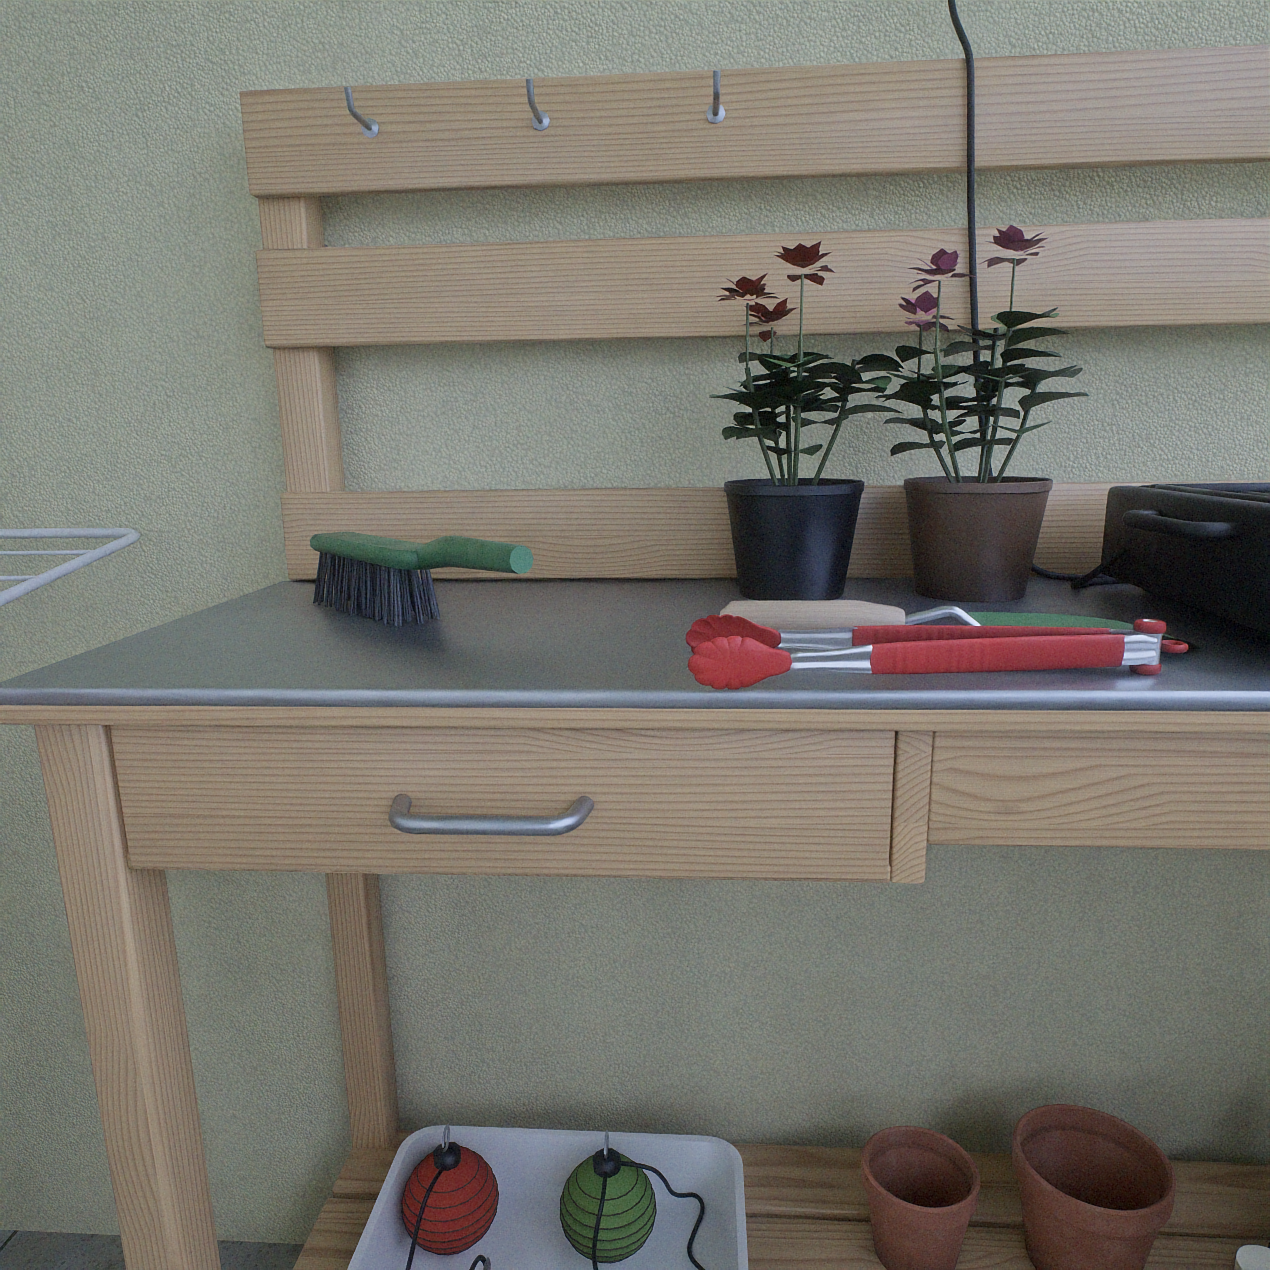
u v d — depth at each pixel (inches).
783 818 21.31
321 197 35.21
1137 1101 41.40
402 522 34.94
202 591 39.10
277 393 34.84
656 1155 38.83
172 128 35.03
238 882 42.12
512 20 33.39
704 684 19.91
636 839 21.69
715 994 41.68
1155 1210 32.46
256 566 38.69
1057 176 33.28
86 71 34.79
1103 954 39.92
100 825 22.61
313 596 32.64
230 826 22.37
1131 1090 41.29
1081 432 35.18
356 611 28.94
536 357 35.98
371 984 40.30
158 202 35.67
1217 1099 41.09
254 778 22.03
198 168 35.29
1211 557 24.45
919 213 33.87
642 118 31.24
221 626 27.69
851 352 35.12
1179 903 39.15
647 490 34.04
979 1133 42.33
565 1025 42.59
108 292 36.58
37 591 39.63
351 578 29.38
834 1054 41.94
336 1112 44.56
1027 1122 36.87
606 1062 42.88
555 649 24.04
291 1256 45.80
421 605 28.49
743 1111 42.95
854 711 19.98
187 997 43.69
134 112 35.00
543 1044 42.90
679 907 40.84
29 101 35.18
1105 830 21.00
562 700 20.35
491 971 42.23
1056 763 20.73
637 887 40.76
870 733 20.71
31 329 37.12
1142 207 33.31
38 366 37.44
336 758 21.77
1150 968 39.91
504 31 33.49
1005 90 30.29
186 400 37.32
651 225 34.61
